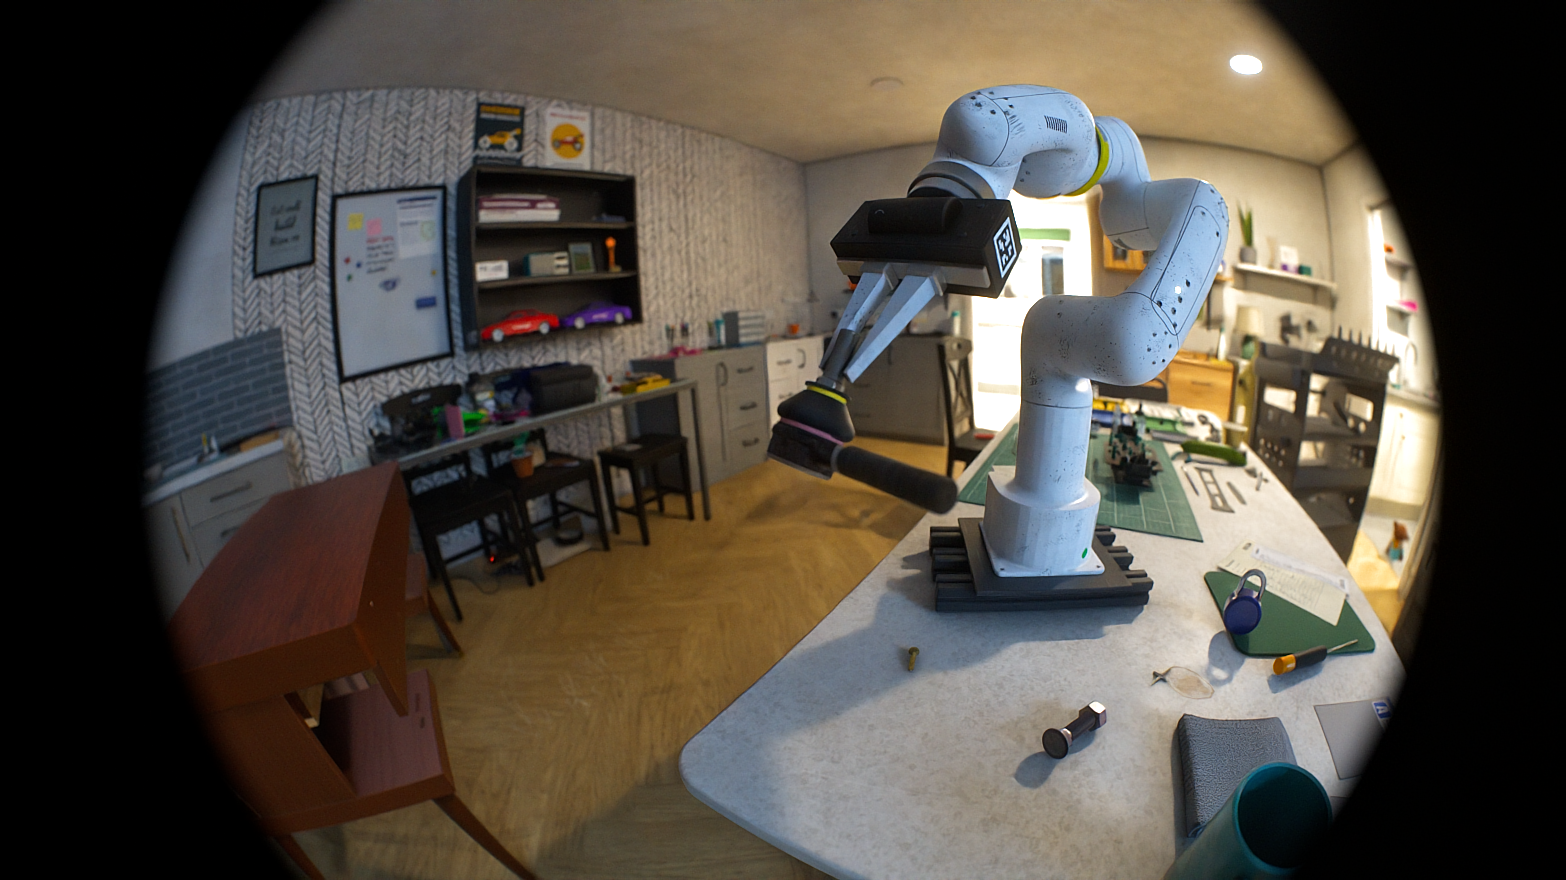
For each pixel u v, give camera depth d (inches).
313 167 42.18
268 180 35.06
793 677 15.89
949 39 65.45
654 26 59.02
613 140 94.85
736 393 121.34
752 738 13.20
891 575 22.08
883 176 141.79
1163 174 91.45
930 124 113.63
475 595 70.68
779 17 60.59
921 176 13.51
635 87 82.52
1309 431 42.46
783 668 16.38
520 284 80.91
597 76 73.62
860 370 12.29
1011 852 8.30
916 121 112.17
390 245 60.15
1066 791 9.65
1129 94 69.95
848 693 14.94
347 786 15.53
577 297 97.12
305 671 14.09
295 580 18.83
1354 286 53.87
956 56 72.04
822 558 82.52
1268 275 80.41
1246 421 51.64
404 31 35.18
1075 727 11.05
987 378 217.31
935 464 126.53
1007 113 11.33
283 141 34.52
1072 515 16.92
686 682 53.85
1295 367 38.66
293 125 34.87
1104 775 9.75
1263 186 72.14
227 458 31.30
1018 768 10.89
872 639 17.67
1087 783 9.68
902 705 14.15
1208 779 7.66
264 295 41.40
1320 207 60.70
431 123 58.96
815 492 112.25
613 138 94.69
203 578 15.83
